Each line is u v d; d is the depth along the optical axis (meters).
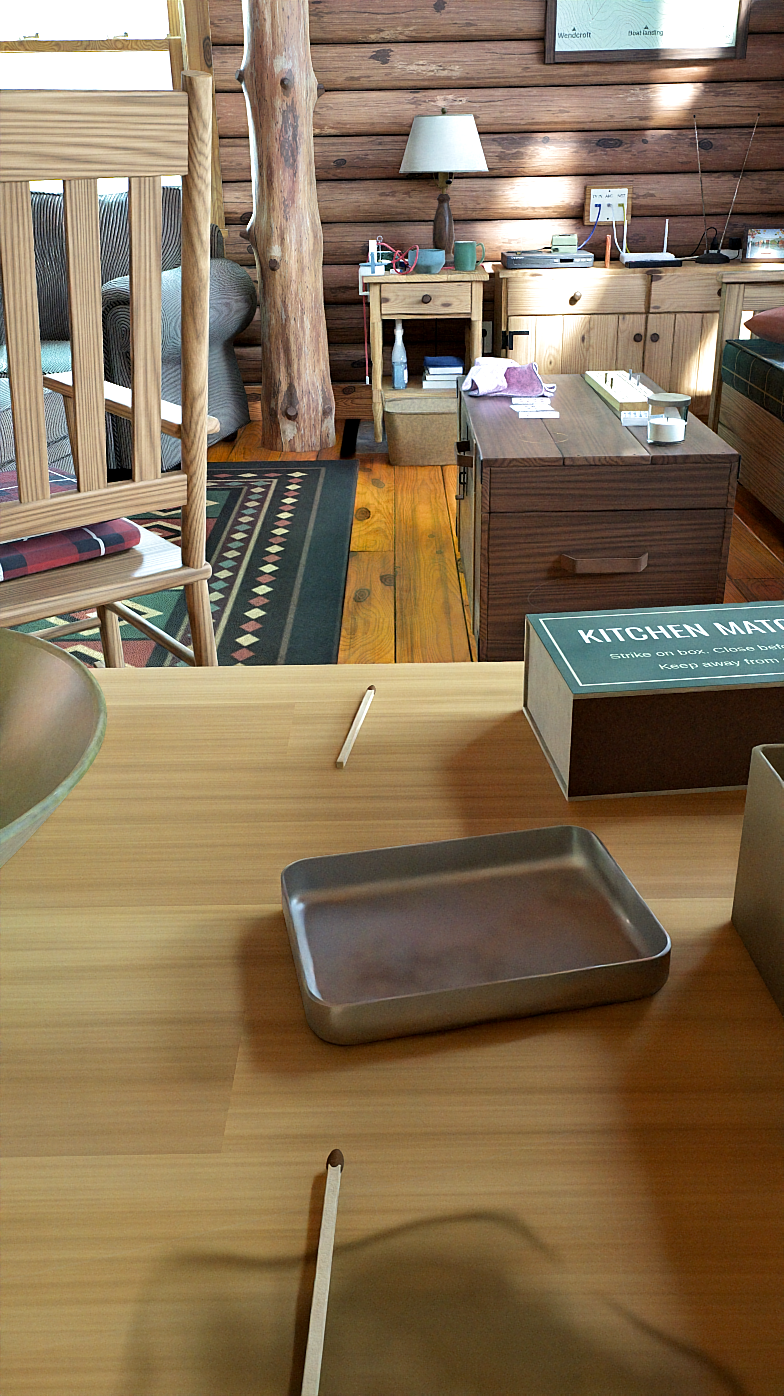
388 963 0.280
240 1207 0.217
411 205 4.536
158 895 0.310
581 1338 0.192
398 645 2.582
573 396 2.823
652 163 4.481
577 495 2.287
